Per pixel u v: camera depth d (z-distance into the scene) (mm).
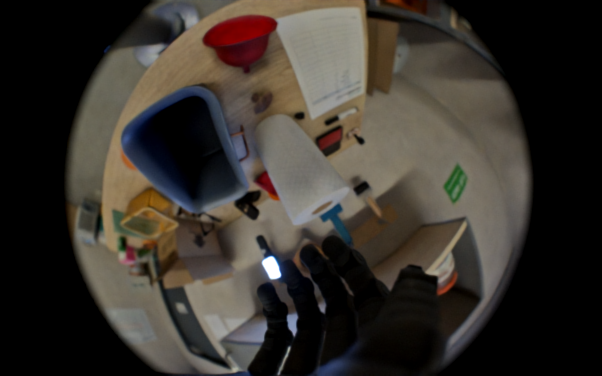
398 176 488
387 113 607
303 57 186
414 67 526
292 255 507
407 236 397
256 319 360
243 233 601
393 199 466
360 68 247
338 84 277
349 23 124
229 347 166
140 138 72
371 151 563
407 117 561
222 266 396
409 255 282
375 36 280
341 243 68
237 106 221
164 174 123
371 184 516
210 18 53
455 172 374
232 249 587
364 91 330
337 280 65
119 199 136
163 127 121
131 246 257
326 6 86
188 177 195
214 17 55
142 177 176
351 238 416
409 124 545
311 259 75
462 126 398
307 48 170
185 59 90
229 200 234
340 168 579
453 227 183
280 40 141
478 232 213
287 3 73
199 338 423
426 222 383
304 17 106
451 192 362
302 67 206
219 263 402
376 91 688
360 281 50
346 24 127
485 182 246
